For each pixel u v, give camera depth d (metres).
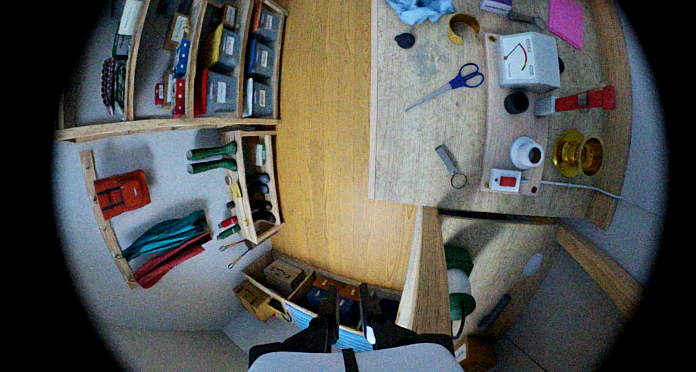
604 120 0.150
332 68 1.258
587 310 0.120
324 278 1.687
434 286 0.186
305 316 1.206
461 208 0.325
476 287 0.380
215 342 0.896
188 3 0.556
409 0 0.242
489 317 0.355
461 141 0.300
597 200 0.174
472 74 0.262
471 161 0.300
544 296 0.279
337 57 1.222
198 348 0.683
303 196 1.636
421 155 0.334
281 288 1.693
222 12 0.809
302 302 1.524
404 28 0.283
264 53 1.192
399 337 0.075
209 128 1.196
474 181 0.305
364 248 1.518
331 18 1.151
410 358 0.050
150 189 0.736
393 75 0.316
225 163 1.227
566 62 0.168
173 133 0.885
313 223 1.669
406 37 0.280
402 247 1.381
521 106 0.221
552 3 0.132
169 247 0.781
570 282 0.205
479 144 0.288
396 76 0.315
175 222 0.894
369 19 1.059
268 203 1.656
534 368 0.165
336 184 1.471
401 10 0.257
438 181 0.332
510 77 0.202
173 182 0.922
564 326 0.159
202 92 0.802
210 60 0.825
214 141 1.266
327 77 1.290
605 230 0.139
